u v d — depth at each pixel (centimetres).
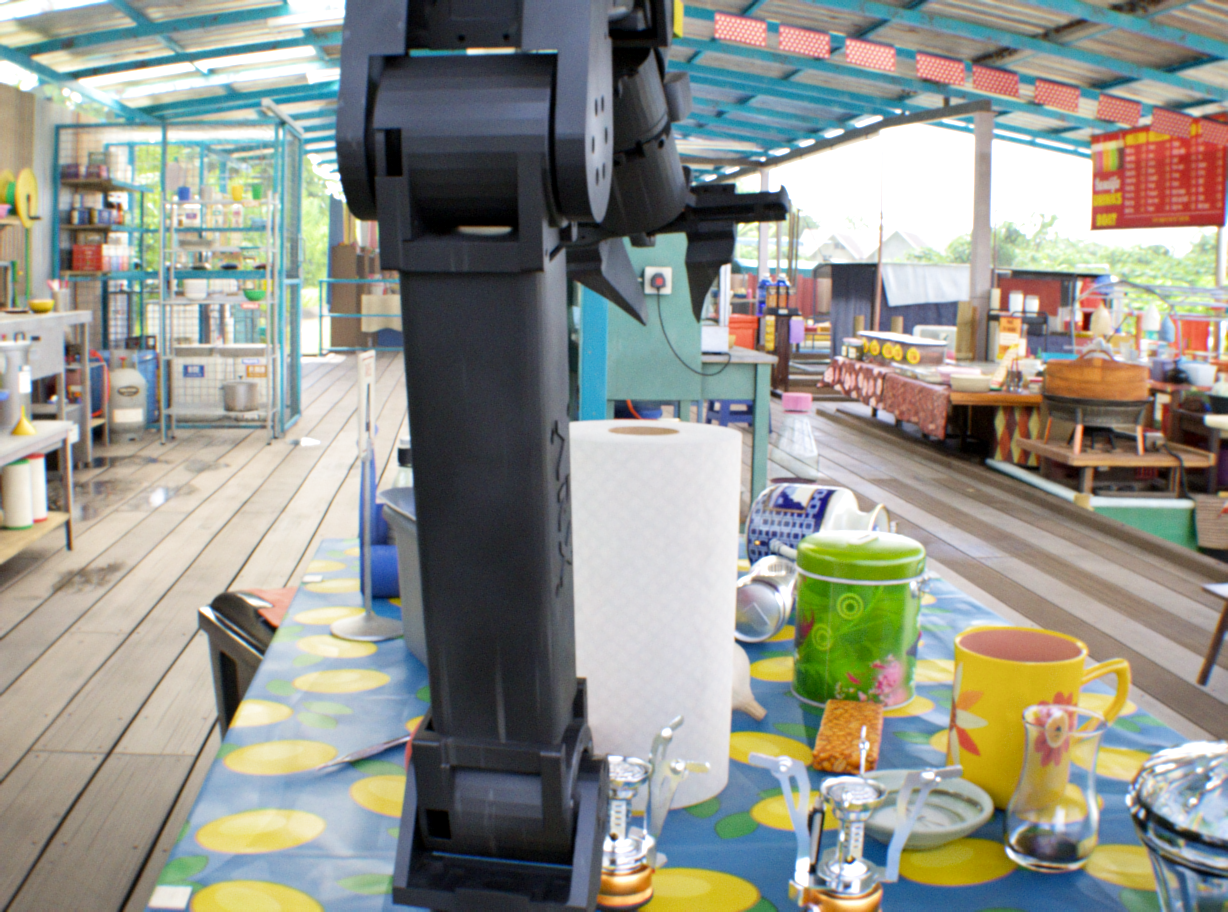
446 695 49.2
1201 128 753.4
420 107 41.3
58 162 784.4
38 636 364.2
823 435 895.2
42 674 329.8
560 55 40.6
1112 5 685.8
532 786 50.2
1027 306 884.5
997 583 460.3
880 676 98.1
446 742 49.5
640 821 77.9
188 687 326.3
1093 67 848.9
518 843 50.6
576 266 77.5
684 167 77.3
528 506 45.8
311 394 1118.1
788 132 1376.6
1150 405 739.2
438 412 45.1
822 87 1089.2
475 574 47.1
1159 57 778.7
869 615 97.4
